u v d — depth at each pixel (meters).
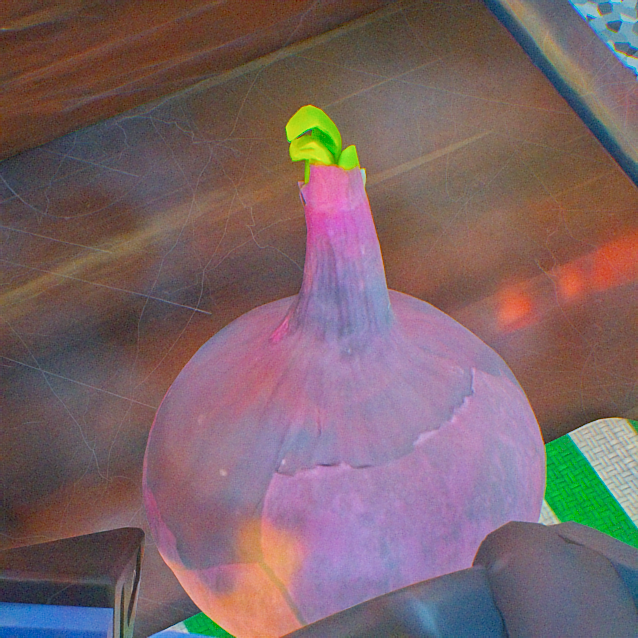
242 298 0.432
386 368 0.265
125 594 0.258
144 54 0.445
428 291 0.433
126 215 0.444
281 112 0.463
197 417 0.275
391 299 0.278
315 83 0.468
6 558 0.251
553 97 0.466
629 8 0.476
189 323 0.428
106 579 0.239
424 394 0.265
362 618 0.107
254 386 0.268
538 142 0.458
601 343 0.426
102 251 0.439
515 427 0.274
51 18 0.415
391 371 0.265
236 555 0.270
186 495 0.274
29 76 0.429
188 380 0.283
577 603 0.098
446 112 0.463
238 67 0.471
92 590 0.238
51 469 0.406
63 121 0.451
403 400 0.264
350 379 0.263
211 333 0.426
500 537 0.112
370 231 0.255
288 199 0.448
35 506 0.401
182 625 0.384
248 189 0.449
